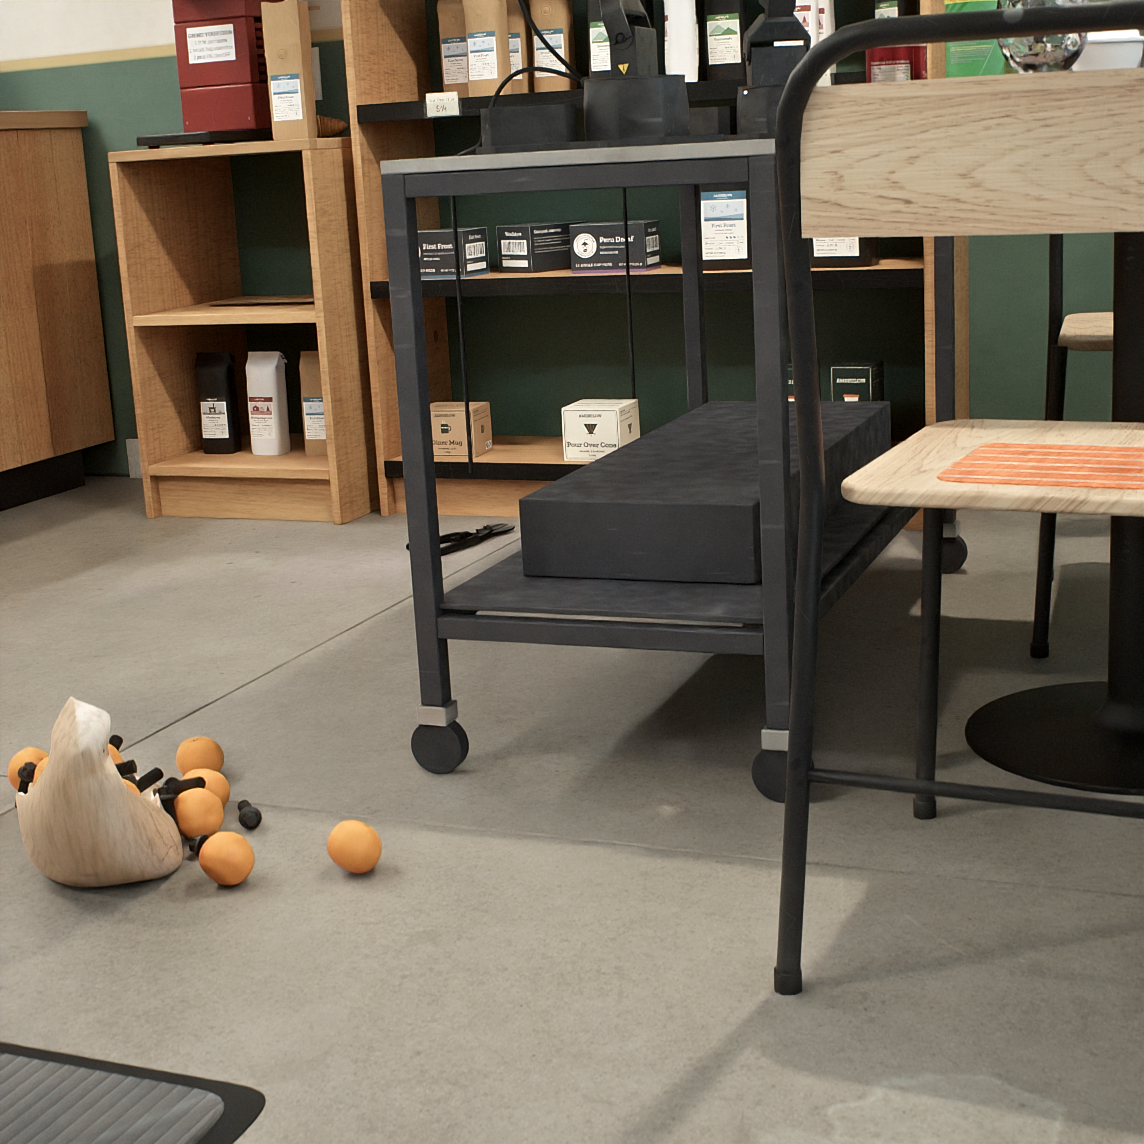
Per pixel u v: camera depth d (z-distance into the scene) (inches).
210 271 161.68
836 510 101.43
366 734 94.04
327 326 144.70
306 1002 64.32
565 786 84.79
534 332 156.13
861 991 62.84
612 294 152.51
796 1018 61.18
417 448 83.38
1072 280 138.09
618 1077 57.95
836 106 55.57
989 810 78.80
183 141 147.15
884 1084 56.55
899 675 99.08
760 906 70.33
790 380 137.09
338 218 145.56
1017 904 69.11
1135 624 84.50
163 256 154.98
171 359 156.75
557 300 154.59
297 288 164.21
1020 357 141.04
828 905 70.05
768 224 74.89
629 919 69.82
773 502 77.73
